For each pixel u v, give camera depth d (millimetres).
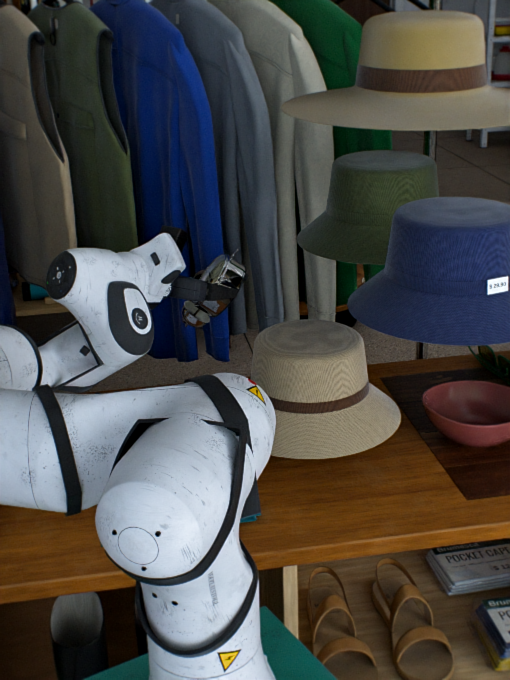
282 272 1950
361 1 8067
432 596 1681
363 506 1334
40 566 1226
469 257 1167
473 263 1169
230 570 852
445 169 6466
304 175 1839
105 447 897
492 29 6748
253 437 881
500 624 1521
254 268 1900
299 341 1416
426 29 1222
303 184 1863
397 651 1512
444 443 1489
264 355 1396
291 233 1916
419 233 1182
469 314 1169
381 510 1323
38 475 868
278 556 1244
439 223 1177
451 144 7215
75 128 1867
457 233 1161
